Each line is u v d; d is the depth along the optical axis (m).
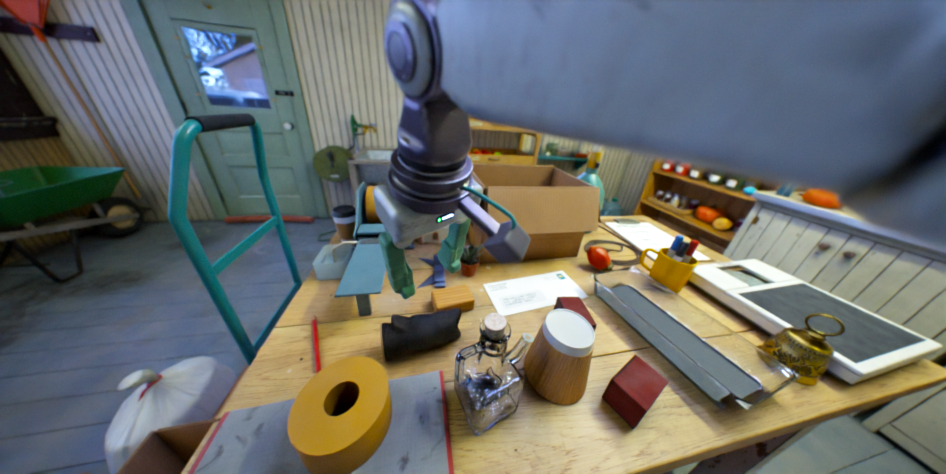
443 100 0.149
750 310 0.535
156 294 1.521
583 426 0.343
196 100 1.984
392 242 0.208
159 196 2.224
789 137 0.053
